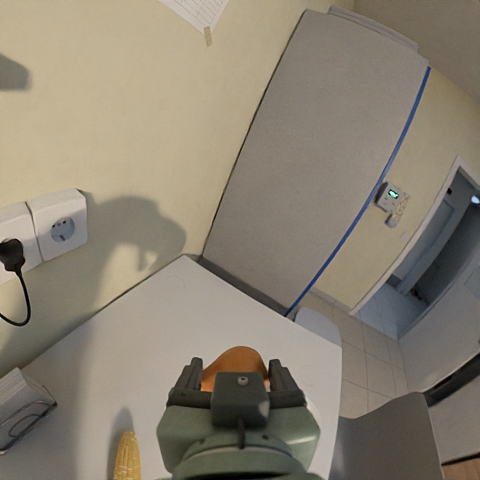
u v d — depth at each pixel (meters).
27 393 0.121
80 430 0.169
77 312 0.337
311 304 1.943
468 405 0.548
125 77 0.196
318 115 0.546
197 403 0.100
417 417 0.322
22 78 0.079
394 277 3.258
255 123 0.634
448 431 0.548
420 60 0.310
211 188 0.675
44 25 0.060
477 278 1.059
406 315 2.536
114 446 0.178
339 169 0.584
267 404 0.081
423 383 1.072
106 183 0.284
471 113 0.797
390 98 0.425
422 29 0.539
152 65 0.217
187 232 0.688
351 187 0.588
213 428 0.076
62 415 0.171
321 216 0.663
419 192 1.348
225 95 0.429
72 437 0.150
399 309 2.619
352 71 0.439
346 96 0.485
